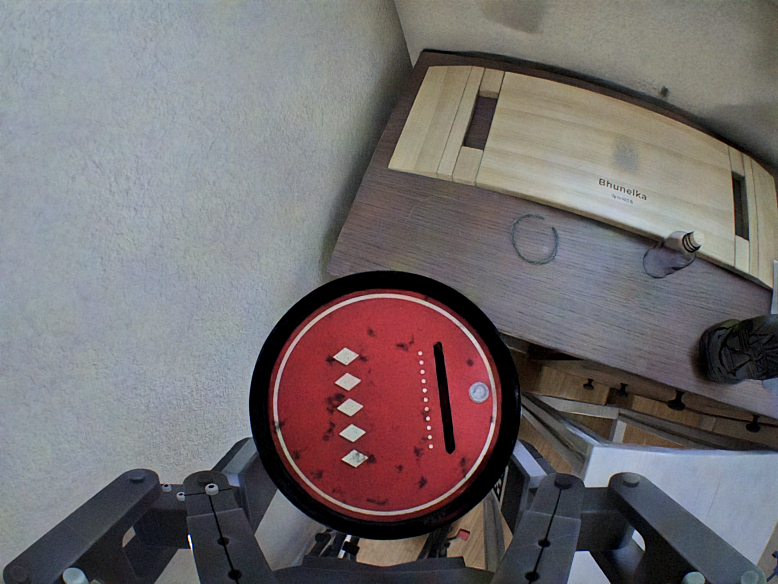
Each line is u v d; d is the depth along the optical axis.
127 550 0.054
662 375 0.307
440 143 0.419
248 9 0.213
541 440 1.008
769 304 0.272
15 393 0.125
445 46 0.471
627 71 0.357
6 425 0.116
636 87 0.374
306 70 0.313
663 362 0.310
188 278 0.267
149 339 0.240
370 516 0.091
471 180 0.398
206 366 0.316
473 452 0.098
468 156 0.404
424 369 0.106
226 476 0.077
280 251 0.385
